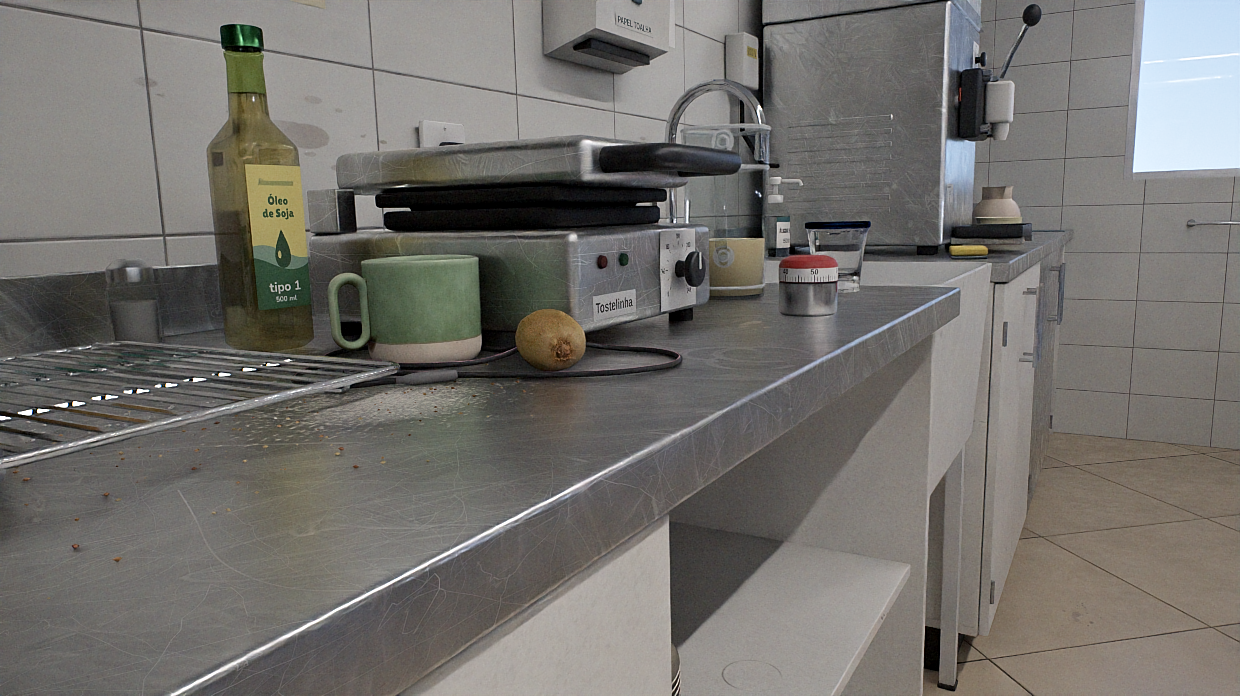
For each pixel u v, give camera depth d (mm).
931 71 1908
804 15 2030
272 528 311
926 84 1917
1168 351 3550
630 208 814
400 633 269
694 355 665
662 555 446
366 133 1081
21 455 348
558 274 674
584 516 359
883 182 1992
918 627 1248
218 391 568
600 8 1341
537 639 351
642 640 432
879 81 1967
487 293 713
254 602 250
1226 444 3498
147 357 601
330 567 274
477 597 301
